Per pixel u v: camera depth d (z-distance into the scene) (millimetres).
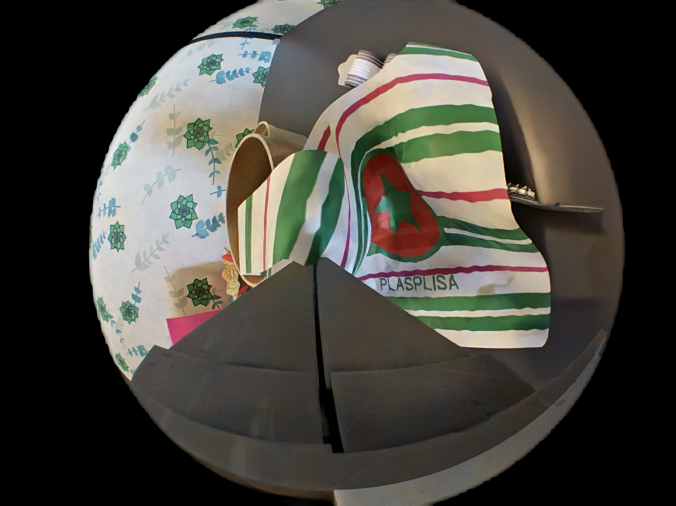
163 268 454
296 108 408
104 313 265
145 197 377
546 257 168
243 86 471
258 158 249
